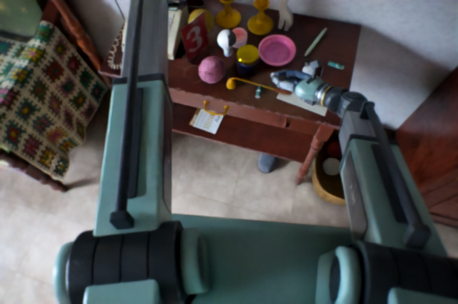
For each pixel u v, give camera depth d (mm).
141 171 457
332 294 406
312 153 1319
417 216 409
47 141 1505
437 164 1165
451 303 345
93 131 1911
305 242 554
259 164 1739
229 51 1117
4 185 1811
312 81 889
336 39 1151
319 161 1761
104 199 438
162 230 407
